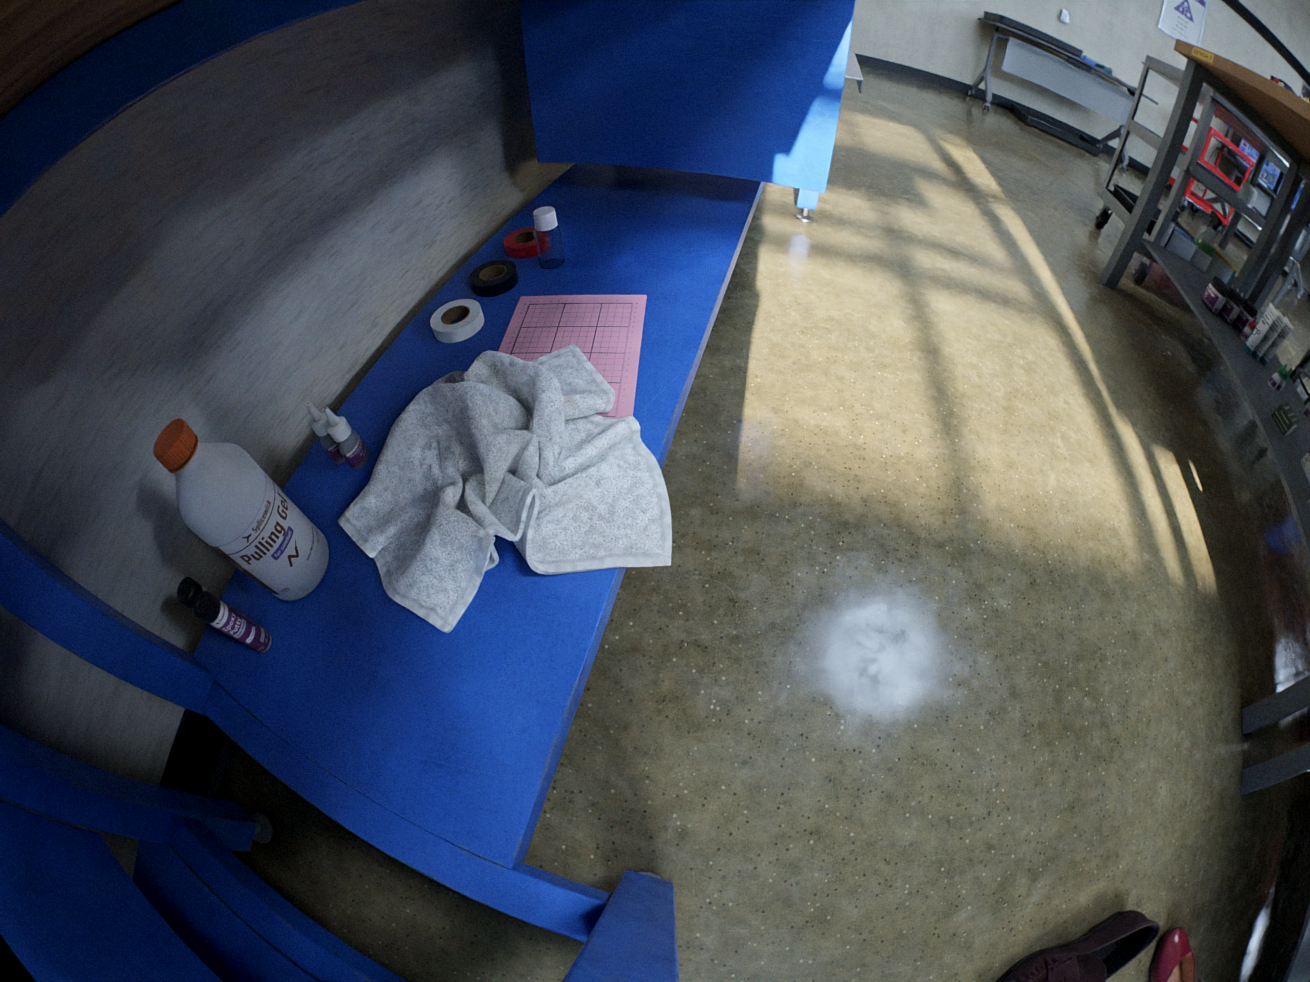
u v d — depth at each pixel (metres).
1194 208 2.389
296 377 0.544
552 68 0.623
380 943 0.330
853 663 0.564
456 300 0.637
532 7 0.538
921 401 0.824
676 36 0.551
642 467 0.491
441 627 0.391
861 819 0.450
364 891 0.369
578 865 0.424
